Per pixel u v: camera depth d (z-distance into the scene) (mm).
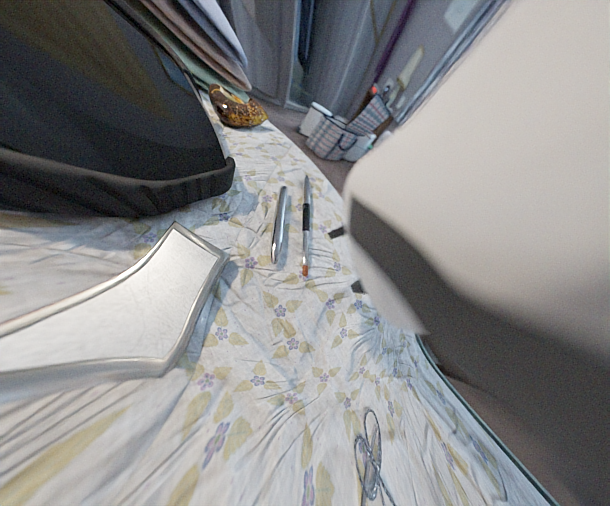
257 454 74
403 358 157
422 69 1744
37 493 57
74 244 77
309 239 165
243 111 175
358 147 1390
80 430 60
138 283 71
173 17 171
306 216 163
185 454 66
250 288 120
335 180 1279
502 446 186
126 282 69
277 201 155
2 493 57
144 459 62
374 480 94
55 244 75
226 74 203
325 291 149
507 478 152
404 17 1767
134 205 80
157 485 63
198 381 73
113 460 61
